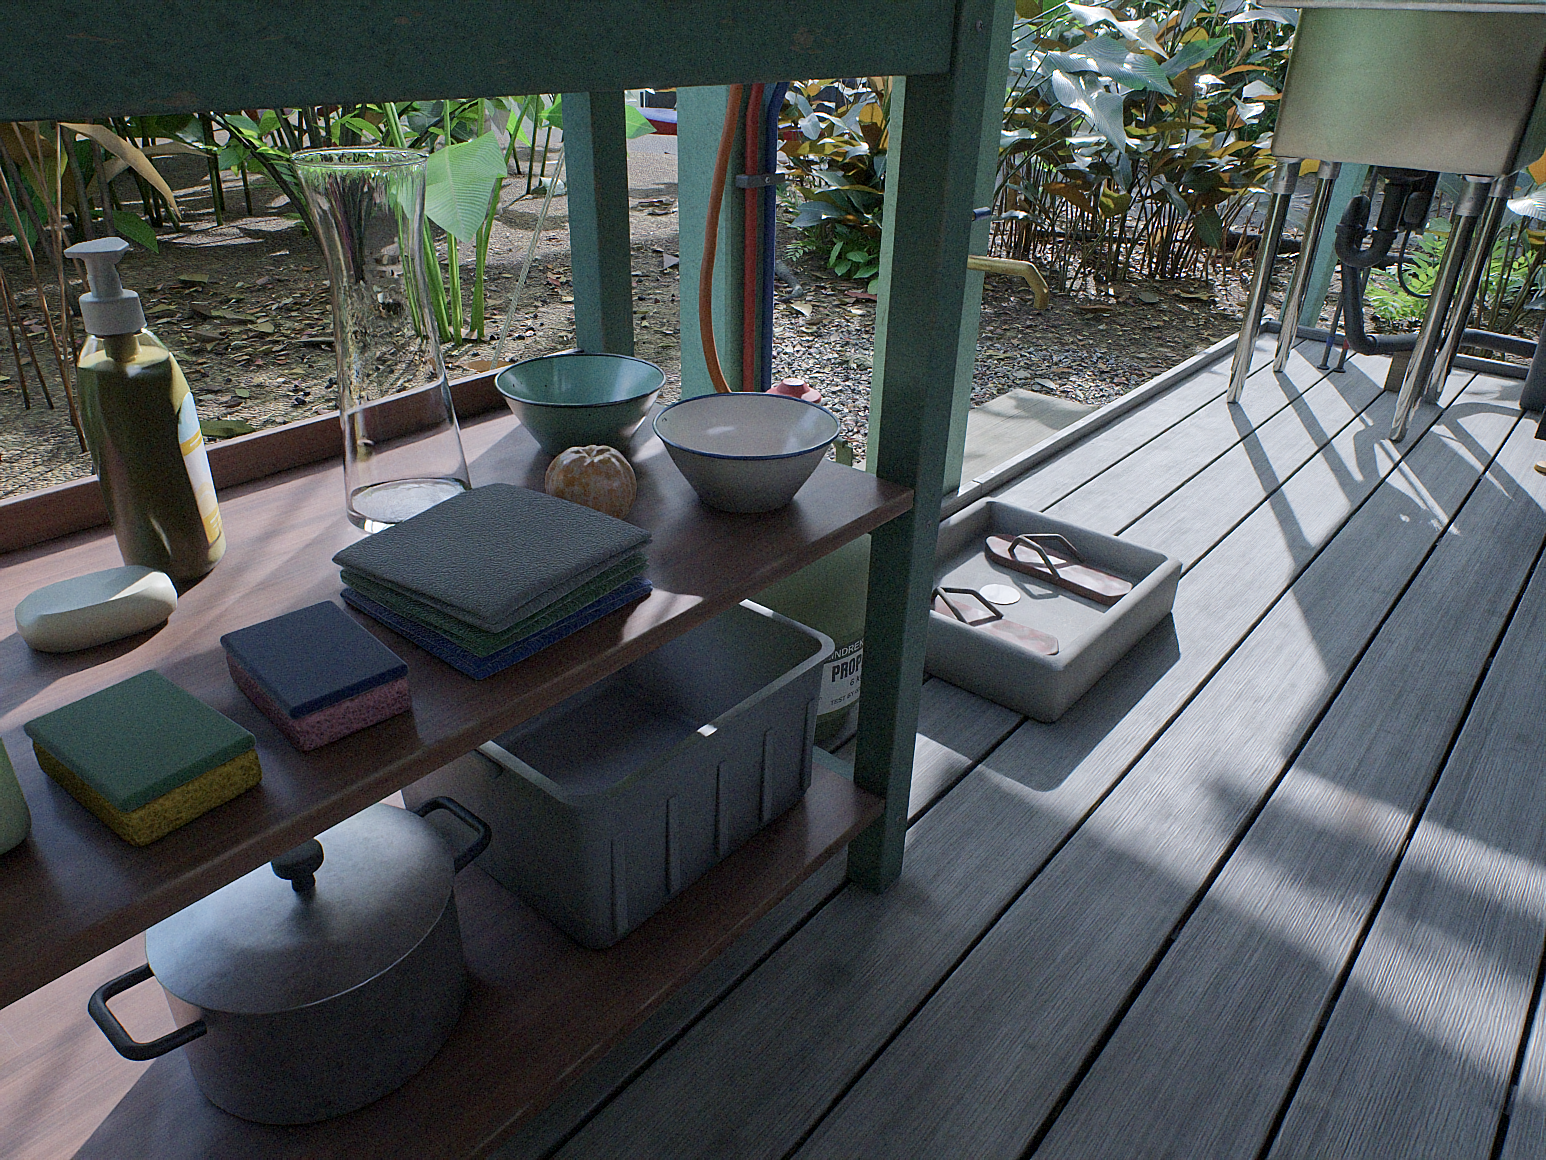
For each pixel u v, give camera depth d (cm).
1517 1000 101.4
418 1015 75.1
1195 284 444.1
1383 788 128.9
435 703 60.9
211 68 39.3
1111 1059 94.7
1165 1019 98.6
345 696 56.7
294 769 55.5
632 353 112.5
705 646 109.3
